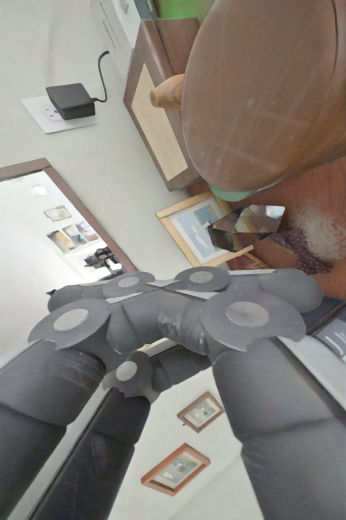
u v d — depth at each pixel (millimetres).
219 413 726
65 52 318
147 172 418
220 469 859
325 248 266
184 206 349
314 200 234
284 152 53
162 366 57
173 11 216
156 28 188
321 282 314
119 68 270
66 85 299
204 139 72
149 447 633
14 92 305
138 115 281
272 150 55
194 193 435
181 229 366
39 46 304
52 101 307
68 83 329
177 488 732
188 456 724
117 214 414
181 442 697
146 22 180
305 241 285
